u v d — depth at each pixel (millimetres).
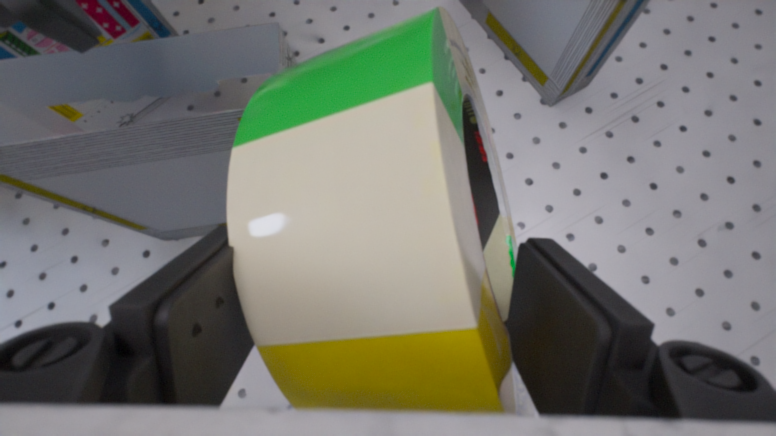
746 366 51
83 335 53
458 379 70
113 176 182
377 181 68
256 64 178
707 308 259
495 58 324
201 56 169
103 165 171
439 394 73
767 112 297
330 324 74
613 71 314
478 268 75
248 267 78
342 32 339
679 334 256
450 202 64
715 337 254
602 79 313
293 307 75
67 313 280
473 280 69
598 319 59
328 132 75
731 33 319
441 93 75
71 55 159
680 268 268
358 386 78
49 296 285
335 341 75
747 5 326
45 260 293
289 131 80
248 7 352
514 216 284
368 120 72
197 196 219
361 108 74
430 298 65
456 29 119
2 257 295
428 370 71
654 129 298
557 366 70
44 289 286
